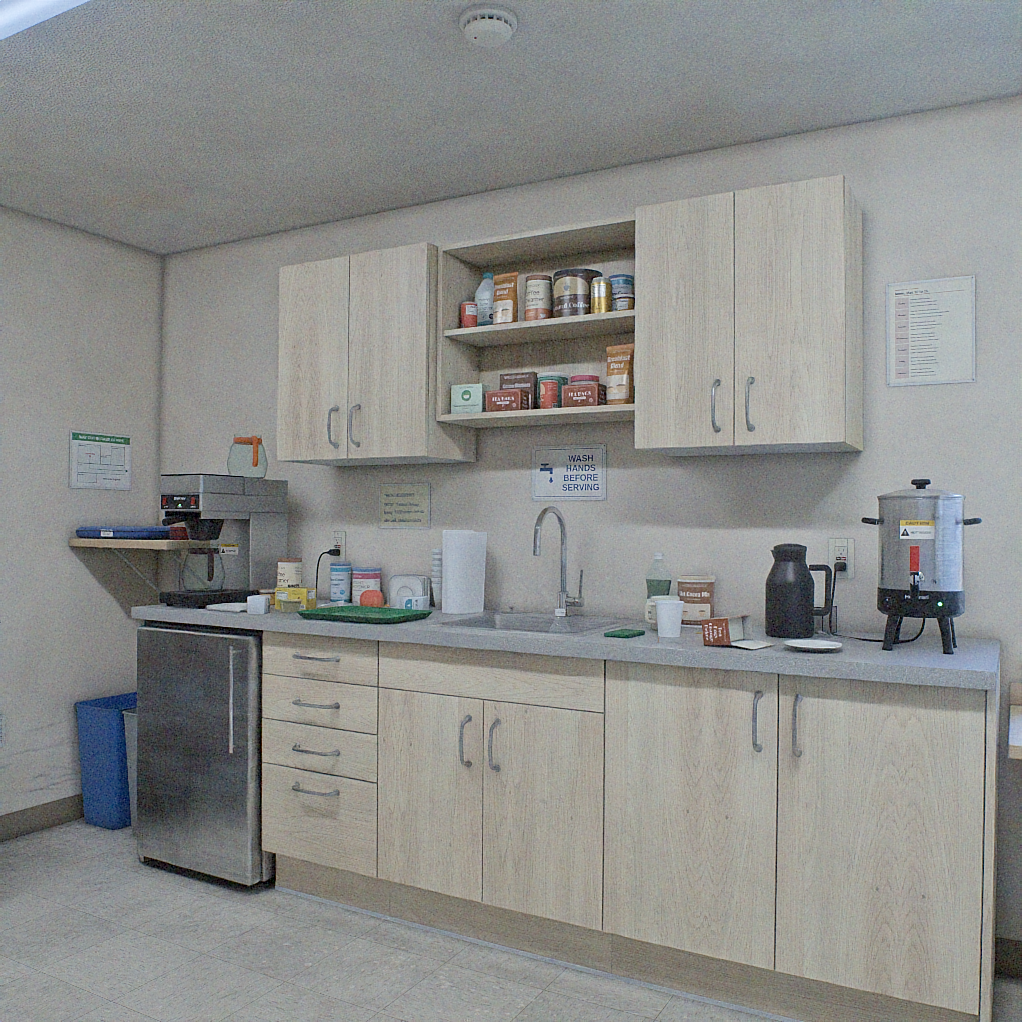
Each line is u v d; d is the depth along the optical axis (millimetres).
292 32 2175
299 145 2846
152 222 3587
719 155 2845
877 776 2058
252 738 2933
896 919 2032
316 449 3189
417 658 2664
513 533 3177
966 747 1971
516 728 2504
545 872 2455
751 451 2679
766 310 2449
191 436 3945
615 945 2425
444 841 2611
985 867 1948
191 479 3168
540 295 2962
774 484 2751
